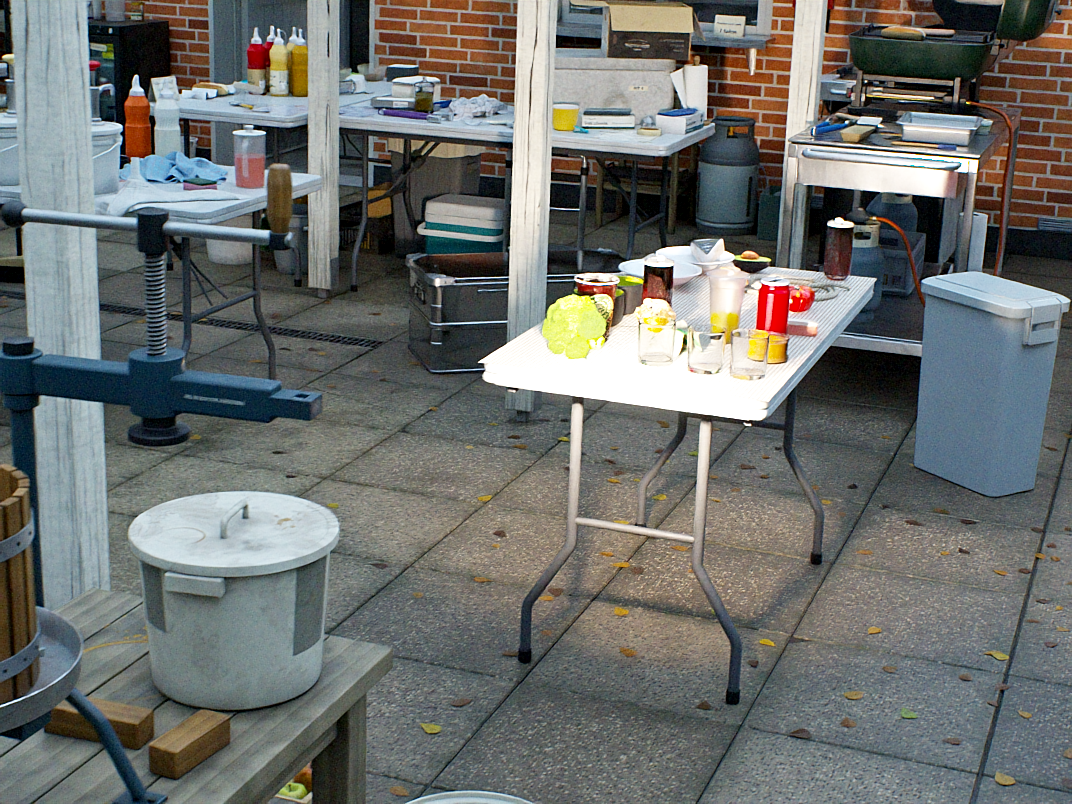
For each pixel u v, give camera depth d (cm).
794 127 626.4
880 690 384.9
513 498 495.1
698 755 353.3
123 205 509.0
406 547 456.4
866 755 355.8
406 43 939.5
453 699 373.4
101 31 942.6
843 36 856.3
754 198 875.1
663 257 390.1
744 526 480.0
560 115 683.9
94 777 245.7
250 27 1008.0
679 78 709.7
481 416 568.9
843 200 761.8
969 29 723.5
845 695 381.6
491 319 614.2
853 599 433.5
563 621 414.5
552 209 709.6
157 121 571.0
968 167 557.6
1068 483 524.8
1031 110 833.8
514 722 364.3
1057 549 471.5
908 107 668.9
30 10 299.3
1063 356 668.8
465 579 437.0
